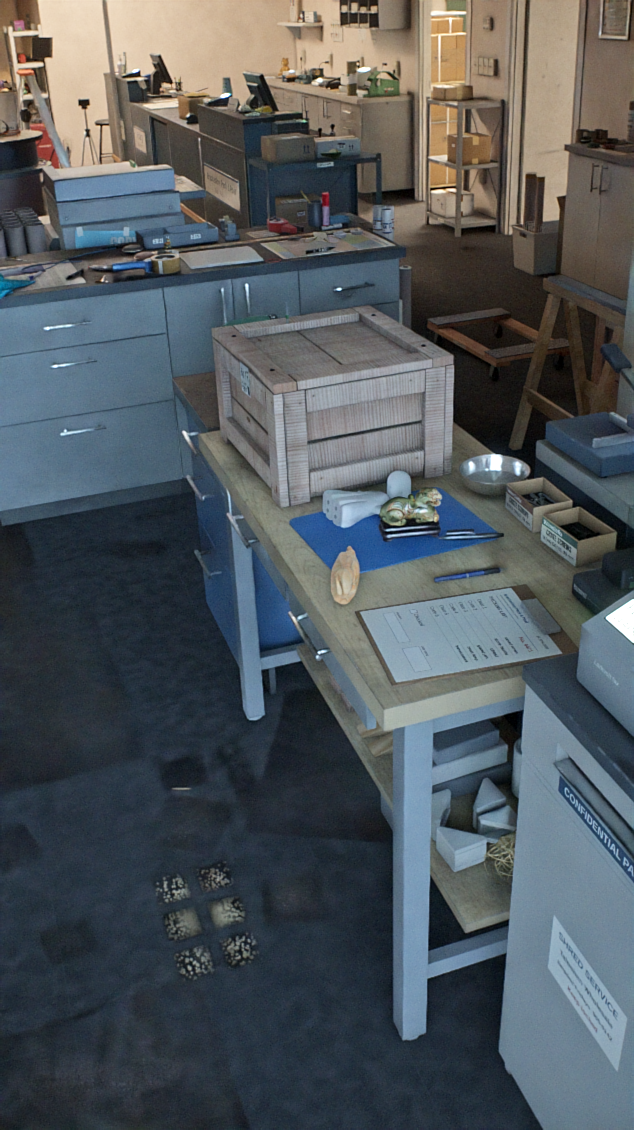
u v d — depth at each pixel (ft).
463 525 6.855
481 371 17.846
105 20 31.564
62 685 10.294
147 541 12.889
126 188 15.173
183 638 10.947
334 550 6.630
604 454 6.901
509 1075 6.426
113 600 11.683
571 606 5.954
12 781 9.063
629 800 4.287
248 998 7.014
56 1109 6.342
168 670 10.447
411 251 25.839
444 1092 6.346
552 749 4.874
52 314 12.175
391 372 7.046
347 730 8.347
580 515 6.649
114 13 36.708
